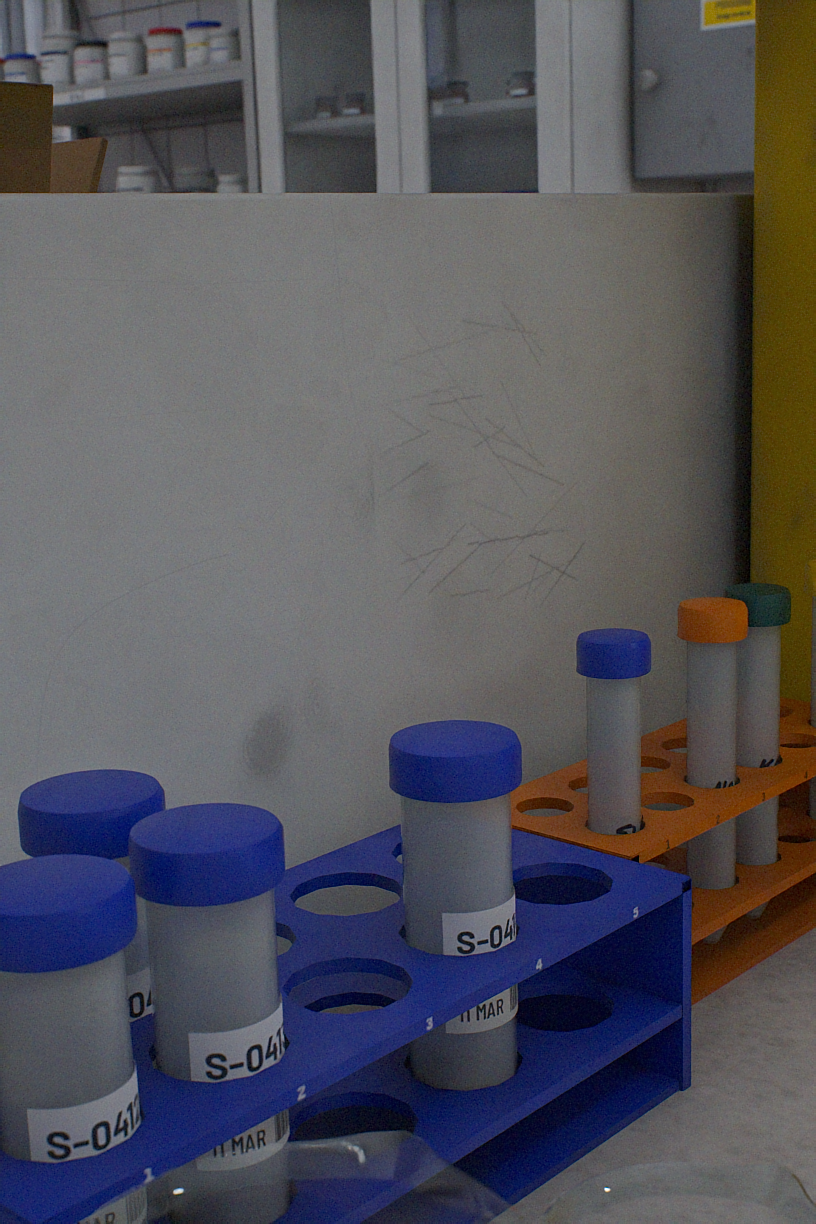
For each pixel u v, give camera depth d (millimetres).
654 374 662
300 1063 370
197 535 496
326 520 536
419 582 573
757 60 661
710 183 3228
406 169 3161
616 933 487
